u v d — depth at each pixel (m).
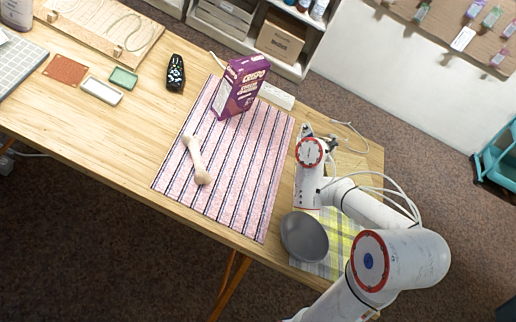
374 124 3.440
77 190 2.125
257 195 1.497
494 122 3.462
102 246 2.003
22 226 1.920
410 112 3.581
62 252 1.918
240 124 1.680
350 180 1.361
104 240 2.024
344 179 1.355
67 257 1.913
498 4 2.944
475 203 3.317
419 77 3.392
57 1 1.686
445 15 3.062
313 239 1.458
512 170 3.575
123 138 1.432
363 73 3.481
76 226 2.014
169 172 1.414
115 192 2.198
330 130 1.880
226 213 1.402
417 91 3.462
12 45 1.464
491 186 3.543
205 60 1.843
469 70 3.271
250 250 1.358
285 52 3.237
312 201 1.283
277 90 1.848
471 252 2.958
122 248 2.034
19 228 1.910
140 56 1.678
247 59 1.564
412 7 3.083
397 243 0.913
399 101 3.547
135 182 1.348
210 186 1.444
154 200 1.335
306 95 3.327
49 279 1.830
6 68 1.398
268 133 1.710
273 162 1.624
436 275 0.949
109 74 1.582
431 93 3.445
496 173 3.320
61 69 1.507
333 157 1.603
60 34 1.609
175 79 1.652
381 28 3.243
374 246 0.921
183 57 1.799
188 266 2.106
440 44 3.210
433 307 2.538
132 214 2.160
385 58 3.368
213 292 2.075
